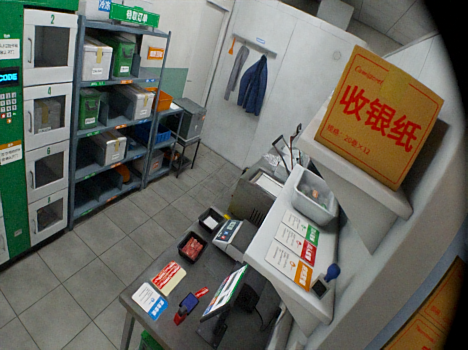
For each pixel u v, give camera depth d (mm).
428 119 457
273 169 2643
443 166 425
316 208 986
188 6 3115
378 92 499
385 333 564
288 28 3718
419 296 500
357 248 733
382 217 570
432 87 622
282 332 1006
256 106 4160
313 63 3674
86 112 2056
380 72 487
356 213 602
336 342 615
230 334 1187
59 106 1769
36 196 1878
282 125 4184
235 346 1149
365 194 579
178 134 3500
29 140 1631
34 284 1929
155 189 3420
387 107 497
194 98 4503
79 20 1614
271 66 4016
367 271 589
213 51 4340
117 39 2056
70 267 2160
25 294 1844
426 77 704
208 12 3681
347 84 529
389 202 506
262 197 1748
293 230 918
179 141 3616
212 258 1521
